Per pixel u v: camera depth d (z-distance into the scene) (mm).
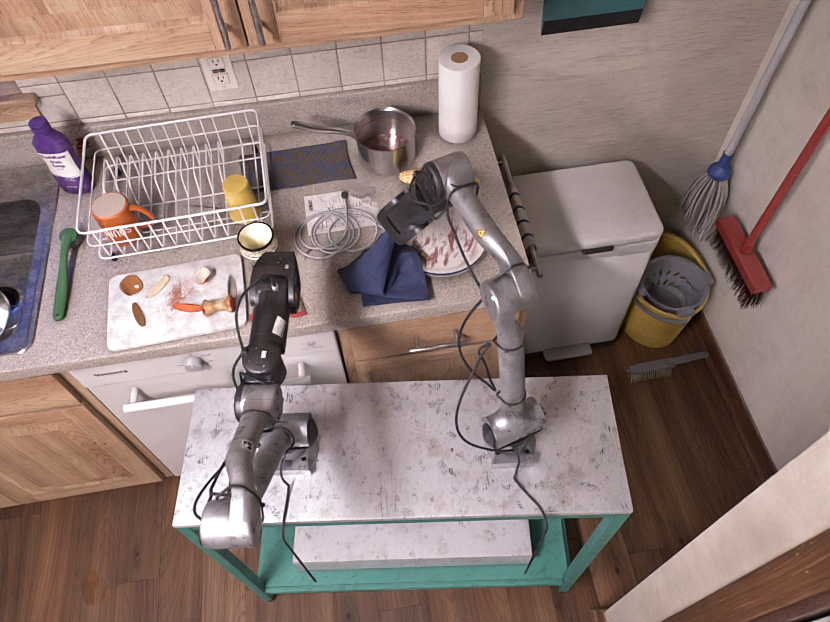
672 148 2134
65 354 1463
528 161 2078
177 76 1640
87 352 1464
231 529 948
